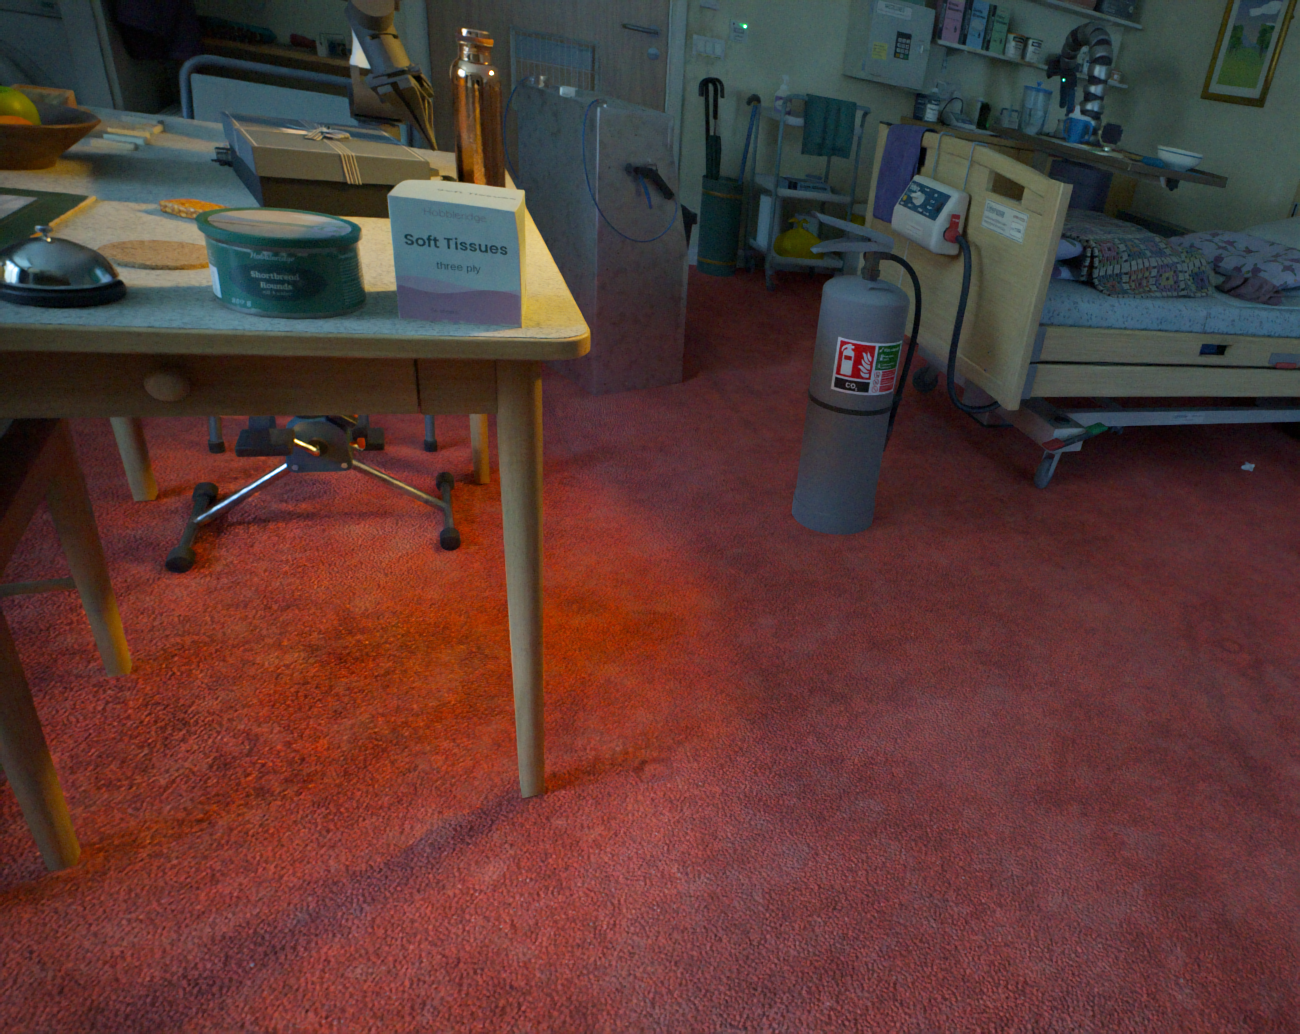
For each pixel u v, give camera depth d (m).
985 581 2.091
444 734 1.349
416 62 3.414
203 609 1.493
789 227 4.481
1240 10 4.146
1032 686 1.754
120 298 0.792
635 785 1.333
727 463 2.394
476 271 0.883
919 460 2.665
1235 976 1.232
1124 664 1.887
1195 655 1.974
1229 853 1.444
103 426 1.955
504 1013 0.999
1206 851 1.438
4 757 0.963
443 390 0.947
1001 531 2.343
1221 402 3.908
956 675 1.738
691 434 2.518
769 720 1.519
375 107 1.458
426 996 0.999
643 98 3.869
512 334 0.901
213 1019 0.939
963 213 2.374
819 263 4.155
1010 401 2.280
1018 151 4.362
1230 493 2.921
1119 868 1.370
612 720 1.446
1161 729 1.708
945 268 2.524
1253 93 4.117
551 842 1.213
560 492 2.080
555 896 1.141
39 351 0.722
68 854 1.050
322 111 1.948
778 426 2.693
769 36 3.993
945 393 3.278
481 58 1.276
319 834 1.156
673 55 3.831
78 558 1.231
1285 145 3.996
